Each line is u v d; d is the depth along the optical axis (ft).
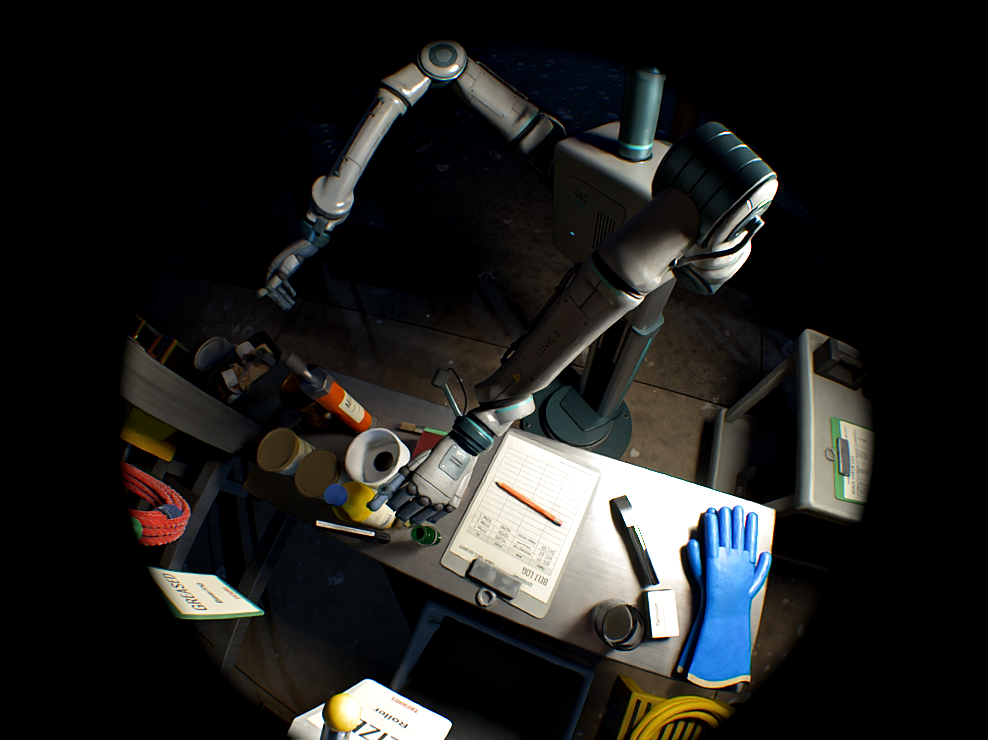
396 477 1.398
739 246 0.864
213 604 0.680
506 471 2.363
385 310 7.069
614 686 3.927
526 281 6.990
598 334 1.151
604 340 3.756
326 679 4.286
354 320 7.051
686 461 5.090
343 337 6.883
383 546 2.249
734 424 4.421
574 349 1.195
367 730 0.515
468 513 2.270
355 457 2.290
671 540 2.074
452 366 6.283
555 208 2.198
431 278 7.325
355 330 6.926
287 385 2.390
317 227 1.762
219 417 2.340
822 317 5.924
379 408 2.709
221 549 5.234
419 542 2.026
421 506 1.381
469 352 6.376
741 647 1.632
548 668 3.905
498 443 2.476
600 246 0.966
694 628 1.791
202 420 2.209
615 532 2.136
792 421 5.139
